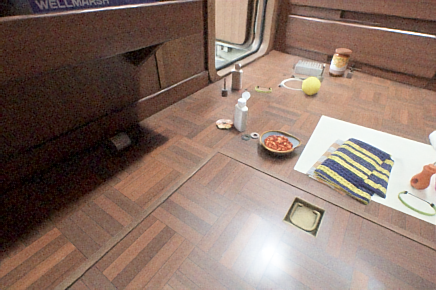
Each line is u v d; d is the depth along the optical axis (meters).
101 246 0.388
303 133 0.679
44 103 0.481
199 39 0.812
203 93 0.884
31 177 0.501
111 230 0.412
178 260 0.372
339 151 0.564
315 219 0.447
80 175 0.519
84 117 0.564
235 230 0.418
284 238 0.408
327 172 0.521
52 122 0.507
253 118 0.741
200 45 0.828
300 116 0.760
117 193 0.480
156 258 0.374
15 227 0.412
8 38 0.267
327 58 1.207
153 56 0.671
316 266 0.370
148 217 0.435
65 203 0.456
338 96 0.893
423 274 0.364
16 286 0.336
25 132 0.471
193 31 0.517
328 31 1.128
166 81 0.752
